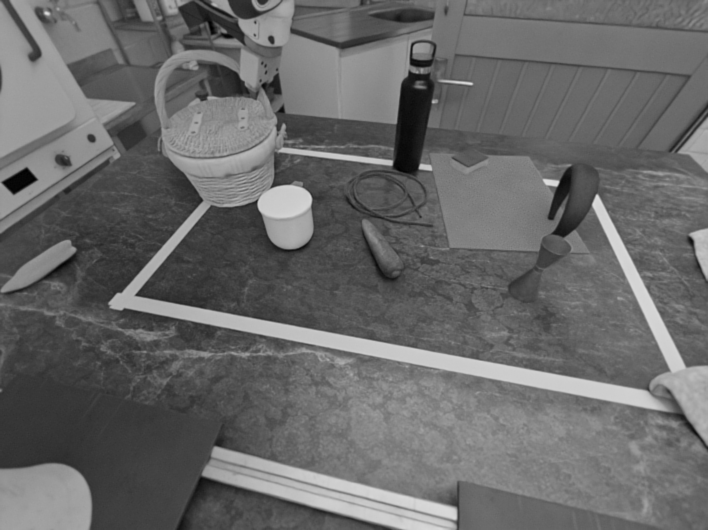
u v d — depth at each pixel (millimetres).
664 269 567
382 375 431
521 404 406
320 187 731
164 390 415
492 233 622
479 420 393
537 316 497
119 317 490
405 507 310
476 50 972
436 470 357
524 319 493
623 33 857
